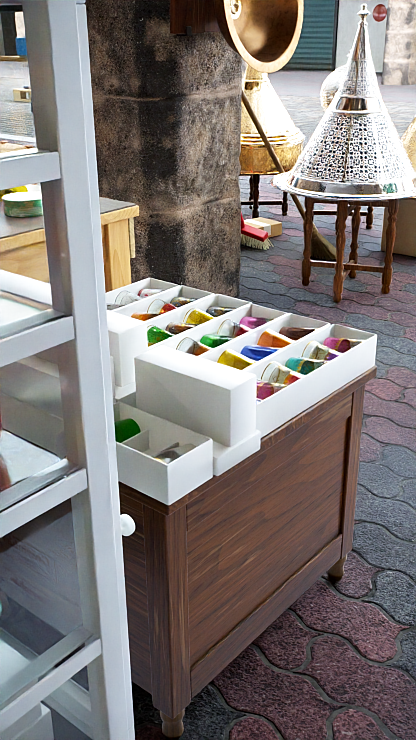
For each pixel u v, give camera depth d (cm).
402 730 119.8
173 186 261.5
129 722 87.6
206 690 126.9
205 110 260.7
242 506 114.7
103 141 266.1
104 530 73.6
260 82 393.7
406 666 131.3
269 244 368.5
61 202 59.9
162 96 248.5
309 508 132.1
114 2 243.5
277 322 137.8
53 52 55.5
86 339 65.3
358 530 165.7
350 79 275.5
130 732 88.3
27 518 65.5
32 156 56.5
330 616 142.2
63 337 63.3
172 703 112.7
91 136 61.6
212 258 284.0
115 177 268.2
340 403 129.8
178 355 109.4
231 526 113.7
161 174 258.7
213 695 125.9
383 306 292.8
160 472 94.4
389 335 266.6
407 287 313.0
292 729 119.9
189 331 133.1
